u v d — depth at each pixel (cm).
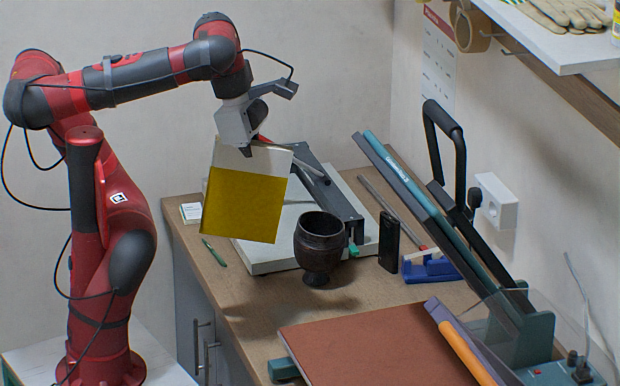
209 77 311.6
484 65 357.0
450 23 361.0
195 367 390.0
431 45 385.4
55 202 398.7
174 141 402.5
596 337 322.2
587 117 308.4
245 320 357.2
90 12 378.1
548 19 284.2
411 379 318.2
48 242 403.4
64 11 375.6
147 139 399.5
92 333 332.9
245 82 326.6
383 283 372.2
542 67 324.5
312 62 405.6
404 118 411.1
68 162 318.8
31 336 414.7
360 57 409.8
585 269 322.9
